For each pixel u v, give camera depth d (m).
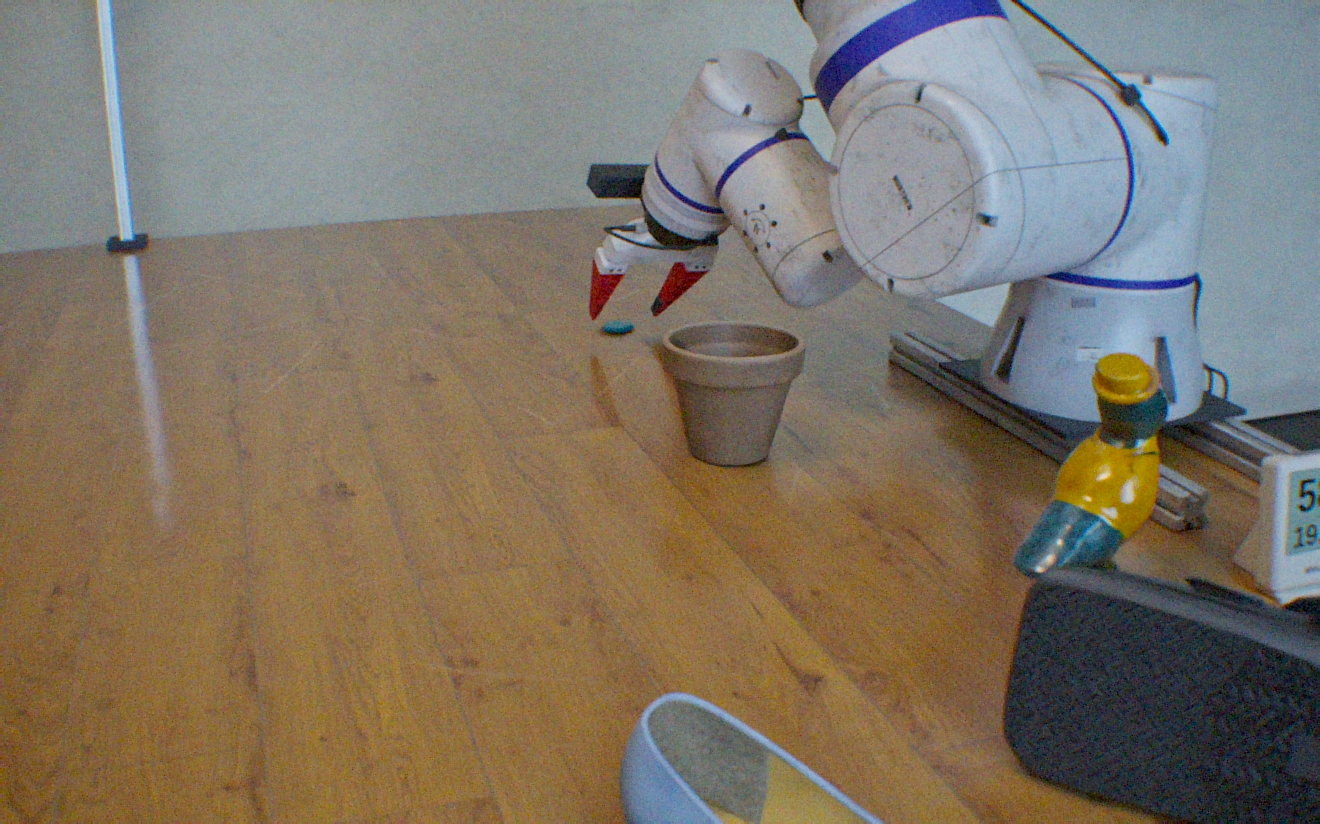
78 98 1.933
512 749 0.631
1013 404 1.032
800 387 1.180
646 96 2.255
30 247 1.990
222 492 0.936
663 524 0.891
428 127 2.147
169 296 1.507
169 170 2.025
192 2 1.941
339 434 1.055
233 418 1.091
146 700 0.663
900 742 0.637
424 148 2.158
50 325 1.387
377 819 0.574
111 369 1.227
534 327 1.369
